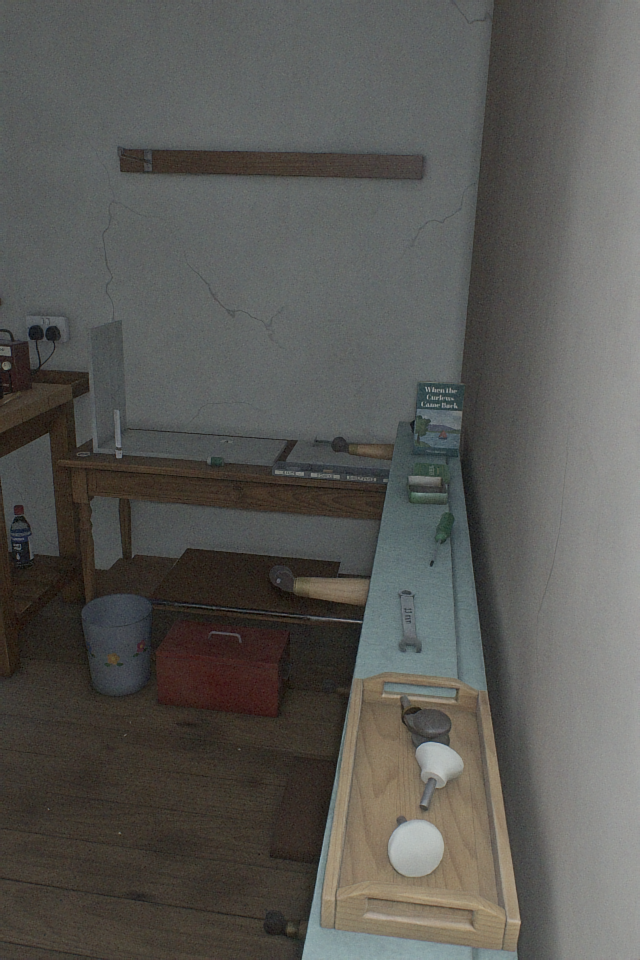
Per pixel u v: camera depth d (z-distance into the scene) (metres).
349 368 2.595
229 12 2.303
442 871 0.620
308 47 2.303
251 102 2.375
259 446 2.526
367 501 2.303
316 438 2.578
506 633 0.960
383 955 0.554
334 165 2.380
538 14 1.098
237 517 2.827
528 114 1.140
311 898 1.662
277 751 2.133
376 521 2.755
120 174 2.499
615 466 0.499
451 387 1.754
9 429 2.342
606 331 0.552
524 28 1.285
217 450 2.464
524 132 1.177
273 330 2.590
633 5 0.535
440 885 0.606
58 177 2.530
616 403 0.509
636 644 0.425
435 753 0.707
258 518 2.816
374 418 2.637
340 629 2.799
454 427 1.783
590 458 0.573
